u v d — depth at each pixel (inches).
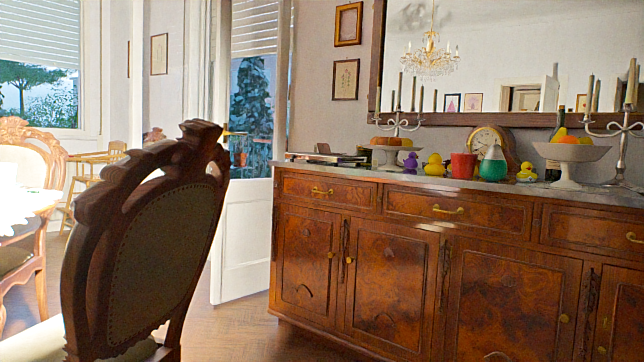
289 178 89.57
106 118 182.73
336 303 83.35
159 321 42.02
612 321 54.60
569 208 57.09
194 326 93.98
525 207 60.58
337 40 104.20
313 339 89.99
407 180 70.90
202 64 143.73
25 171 80.89
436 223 69.27
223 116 100.31
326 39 107.07
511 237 61.98
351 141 103.64
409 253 72.46
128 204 31.81
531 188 58.86
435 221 69.36
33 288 110.99
